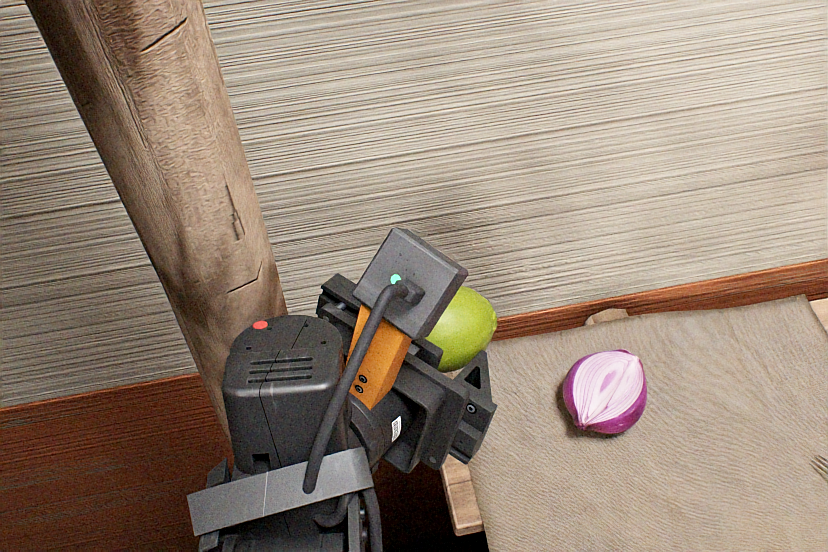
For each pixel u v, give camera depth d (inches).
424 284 17.88
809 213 34.04
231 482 16.82
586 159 28.50
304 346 18.22
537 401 32.16
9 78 21.38
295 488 16.81
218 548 18.05
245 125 24.24
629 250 33.64
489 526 29.77
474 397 22.08
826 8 25.00
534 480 30.60
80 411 35.14
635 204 31.17
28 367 32.00
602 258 33.72
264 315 19.78
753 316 33.97
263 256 18.82
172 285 18.09
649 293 36.51
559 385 32.49
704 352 33.17
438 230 30.09
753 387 32.43
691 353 33.15
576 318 37.03
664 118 27.58
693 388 32.42
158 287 29.58
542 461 30.96
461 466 30.95
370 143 25.84
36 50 20.88
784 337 33.48
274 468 17.55
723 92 27.12
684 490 30.42
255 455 17.78
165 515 45.82
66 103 22.36
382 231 29.50
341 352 18.18
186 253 16.91
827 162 31.40
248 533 17.80
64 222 26.01
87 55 12.74
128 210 16.66
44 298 28.83
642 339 33.47
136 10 12.29
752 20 24.81
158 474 41.50
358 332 18.98
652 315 34.01
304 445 17.30
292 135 24.92
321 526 17.84
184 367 34.19
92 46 12.56
